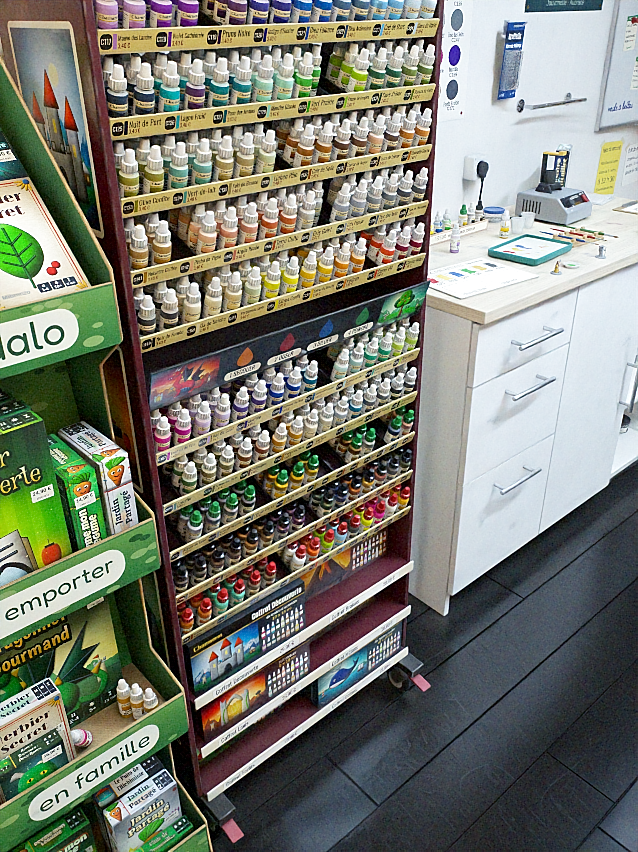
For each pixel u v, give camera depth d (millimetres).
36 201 915
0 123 992
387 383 1393
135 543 1047
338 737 1741
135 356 1018
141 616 1239
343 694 1677
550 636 2009
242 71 981
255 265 1152
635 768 1660
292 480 1333
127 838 1298
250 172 1034
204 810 1513
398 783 1636
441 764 1675
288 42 1005
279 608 1424
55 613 999
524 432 1959
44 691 1087
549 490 2190
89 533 1009
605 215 2325
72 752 1145
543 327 1825
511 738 1731
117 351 1053
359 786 1631
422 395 1848
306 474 1356
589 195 2543
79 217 905
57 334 873
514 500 2063
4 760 1052
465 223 2133
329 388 1304
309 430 1307
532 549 2328
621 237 2107
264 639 1430
